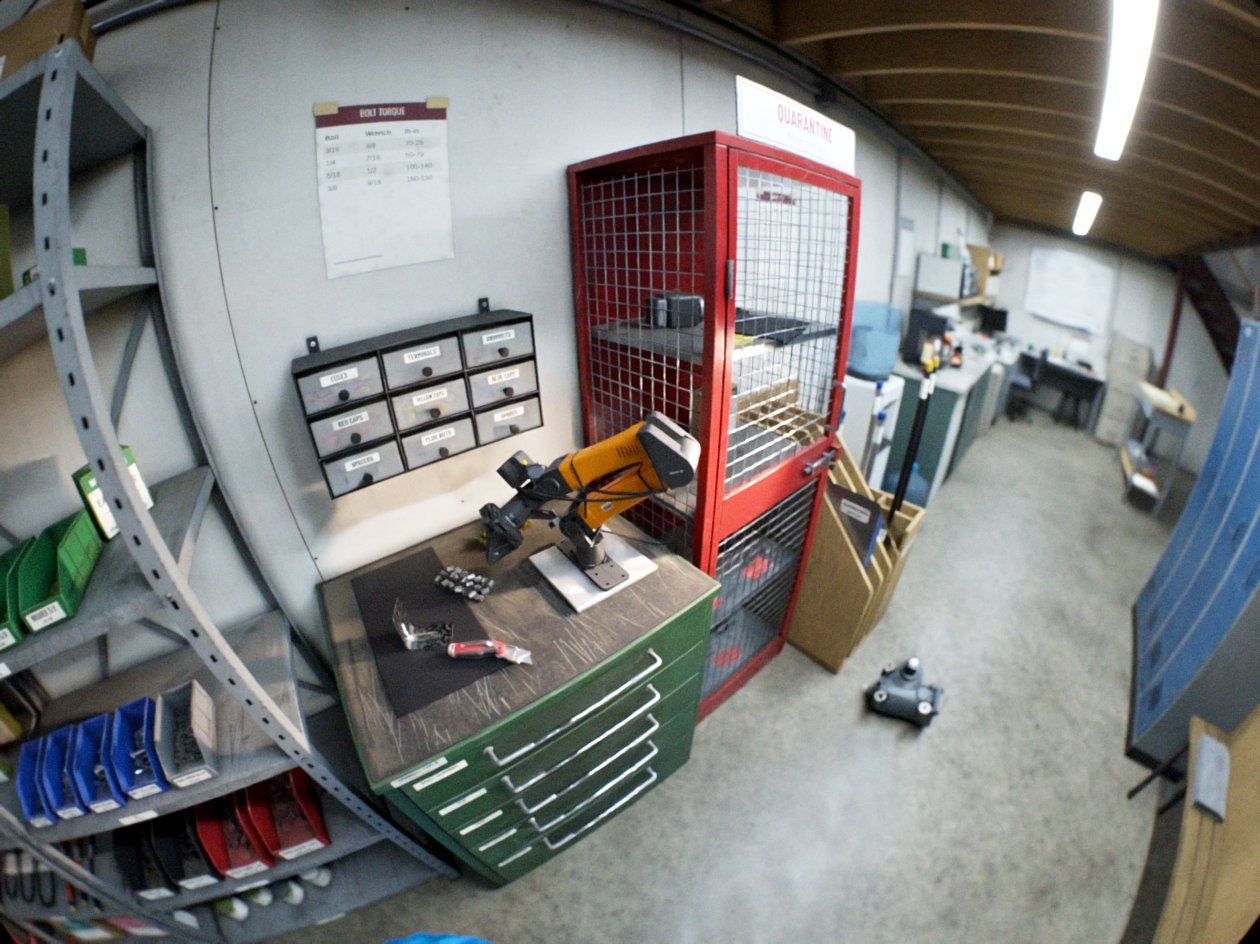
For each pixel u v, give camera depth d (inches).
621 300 47.21
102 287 11.03
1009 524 95.75
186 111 15.55
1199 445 100.33
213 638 16.50
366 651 29.64
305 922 25.32
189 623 15.26
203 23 12.23
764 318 47.98
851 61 49.03
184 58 12.95
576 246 40.71
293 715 24.21
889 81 56.28
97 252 15.01
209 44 13.74
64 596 10.28
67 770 9.81
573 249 41.24
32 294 6.28
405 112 26.90
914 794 44.41
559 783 33.12
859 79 58.71
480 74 28.96
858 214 39.37
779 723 59.02
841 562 59.09
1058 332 156.25
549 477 33.97
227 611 30.55
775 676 66.90
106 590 12.93
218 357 25.10
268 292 26.21
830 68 52.26
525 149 34.73
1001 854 31.69
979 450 134.32
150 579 13.44
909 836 39.11
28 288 6.01
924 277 102.42
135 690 21.33
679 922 34.52
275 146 21.84
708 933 32.91
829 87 53.43
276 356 28.37
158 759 16.17
